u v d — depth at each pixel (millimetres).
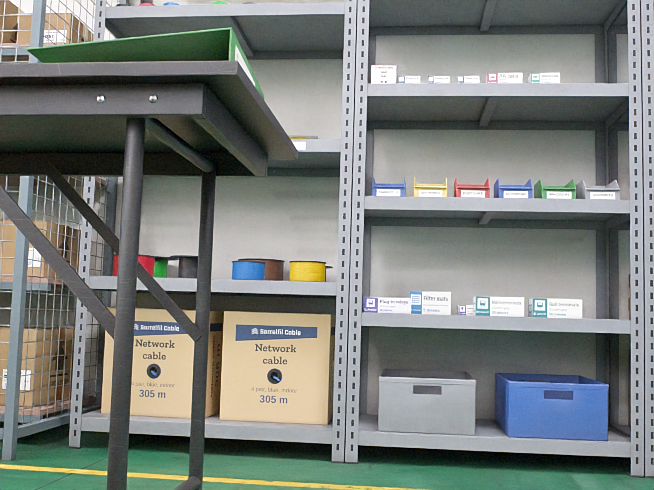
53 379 2662
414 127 2887
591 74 2841
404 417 2379
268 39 2852
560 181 2816
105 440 2639
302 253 2897
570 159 2819
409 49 2927
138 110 972
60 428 2866
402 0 2685
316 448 2622
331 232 2892
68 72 956
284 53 2972
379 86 2468
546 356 2761
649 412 2277
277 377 2565
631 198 2343
